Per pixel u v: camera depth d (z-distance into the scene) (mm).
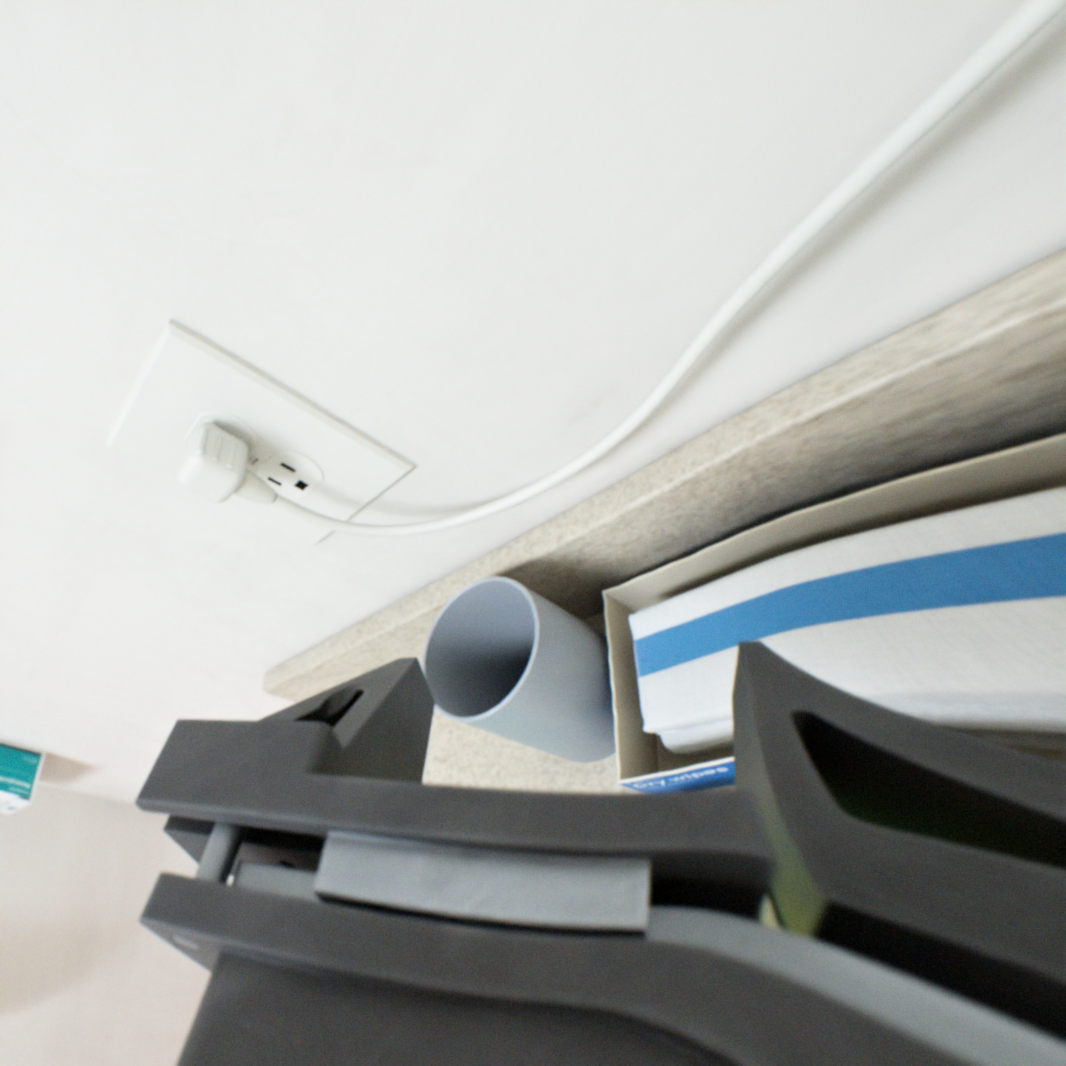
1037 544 177
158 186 176
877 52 152
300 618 431
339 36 140
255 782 88
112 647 522
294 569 373
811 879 70
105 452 298
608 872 61
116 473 312
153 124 158
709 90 148
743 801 56
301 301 213
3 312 227
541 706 263
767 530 223
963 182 171
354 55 142
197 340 230
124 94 154
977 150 167
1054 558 176
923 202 172
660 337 198
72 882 1165
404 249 189
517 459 269
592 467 266
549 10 138
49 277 211
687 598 242
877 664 181
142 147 164
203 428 254
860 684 182
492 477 281
